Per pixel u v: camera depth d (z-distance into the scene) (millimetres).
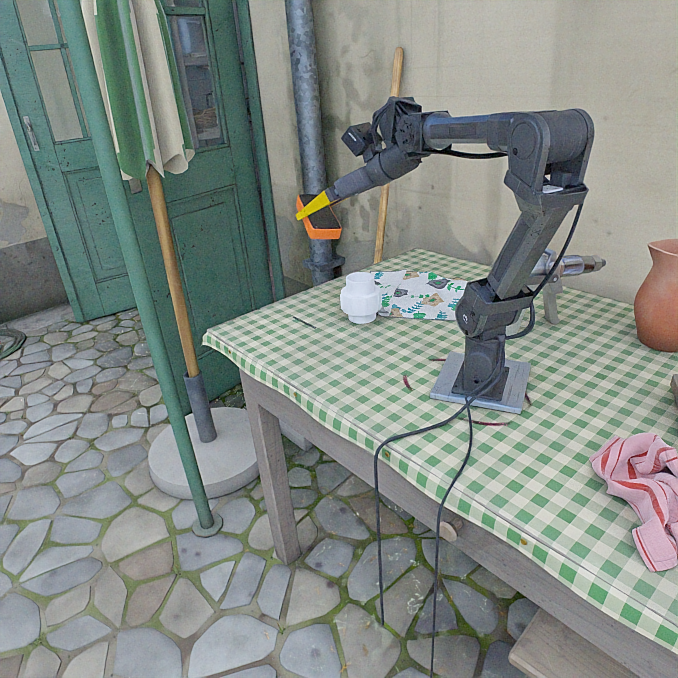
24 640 1289
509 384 845
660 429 735
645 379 848
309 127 1602
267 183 2039
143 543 1555
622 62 974
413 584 1374
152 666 1218
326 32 1524
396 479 817
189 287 1966
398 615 1298
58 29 2421
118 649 1261
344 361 968
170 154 1344
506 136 638
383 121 891
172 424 1387
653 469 621
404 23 1311
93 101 999
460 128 715
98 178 2774
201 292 2017
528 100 1145
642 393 815
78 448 1983
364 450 858
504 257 703
